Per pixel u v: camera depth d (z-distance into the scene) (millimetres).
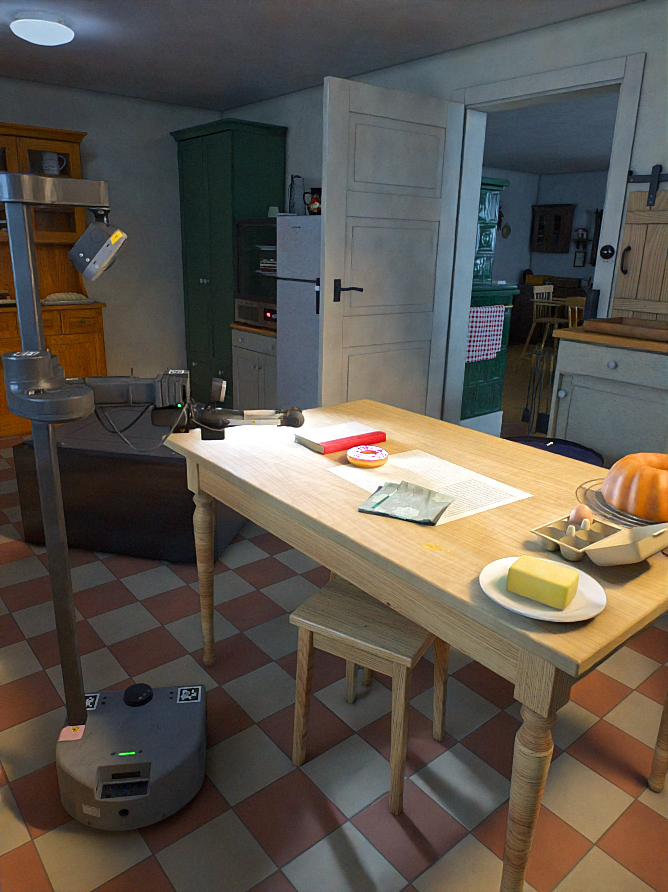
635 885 1346
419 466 1612
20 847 1397
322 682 1955
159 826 1458
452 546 1190
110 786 1433
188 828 1456
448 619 1117
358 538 1213
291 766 1637
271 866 1371
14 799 1517
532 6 2631
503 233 8472
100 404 1270
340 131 2836
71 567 2595
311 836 1444
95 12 2826
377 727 1778
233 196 4303
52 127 4262
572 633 929
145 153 4695
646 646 2169
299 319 3614
